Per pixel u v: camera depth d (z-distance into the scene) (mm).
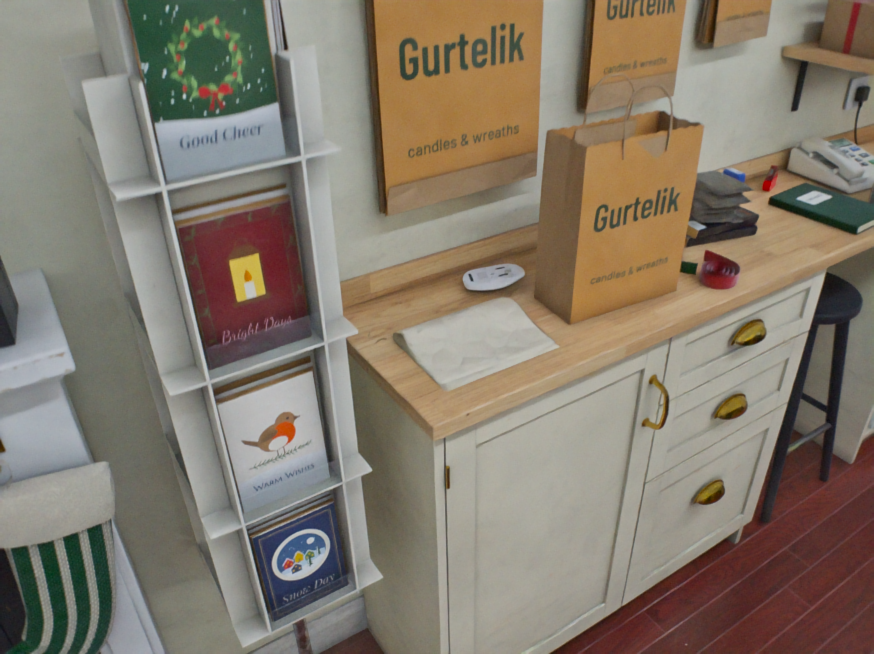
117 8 642
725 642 1691
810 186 1698
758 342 1401
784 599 1788
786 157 1842
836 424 2032
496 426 1112
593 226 1144
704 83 1565
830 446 2063
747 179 1789
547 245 1230
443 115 1181
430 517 1153
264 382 906
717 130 1661
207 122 709
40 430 868
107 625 1009
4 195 924
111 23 669
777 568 1870
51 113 912
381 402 1182
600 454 1330
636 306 1275
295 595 1089
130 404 1158
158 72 666
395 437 1177
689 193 1212
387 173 1173
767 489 1975
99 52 779
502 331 1200
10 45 854
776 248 1461
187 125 699
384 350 1173
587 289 1208
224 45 688
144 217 741
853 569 1857
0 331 785
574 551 1442
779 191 1725
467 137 1226
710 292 1312
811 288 1486
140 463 1217
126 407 1156
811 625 1720
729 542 1951
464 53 1151
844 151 1804
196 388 865
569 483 1316
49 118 913
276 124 748
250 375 899
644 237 1212
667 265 1272
